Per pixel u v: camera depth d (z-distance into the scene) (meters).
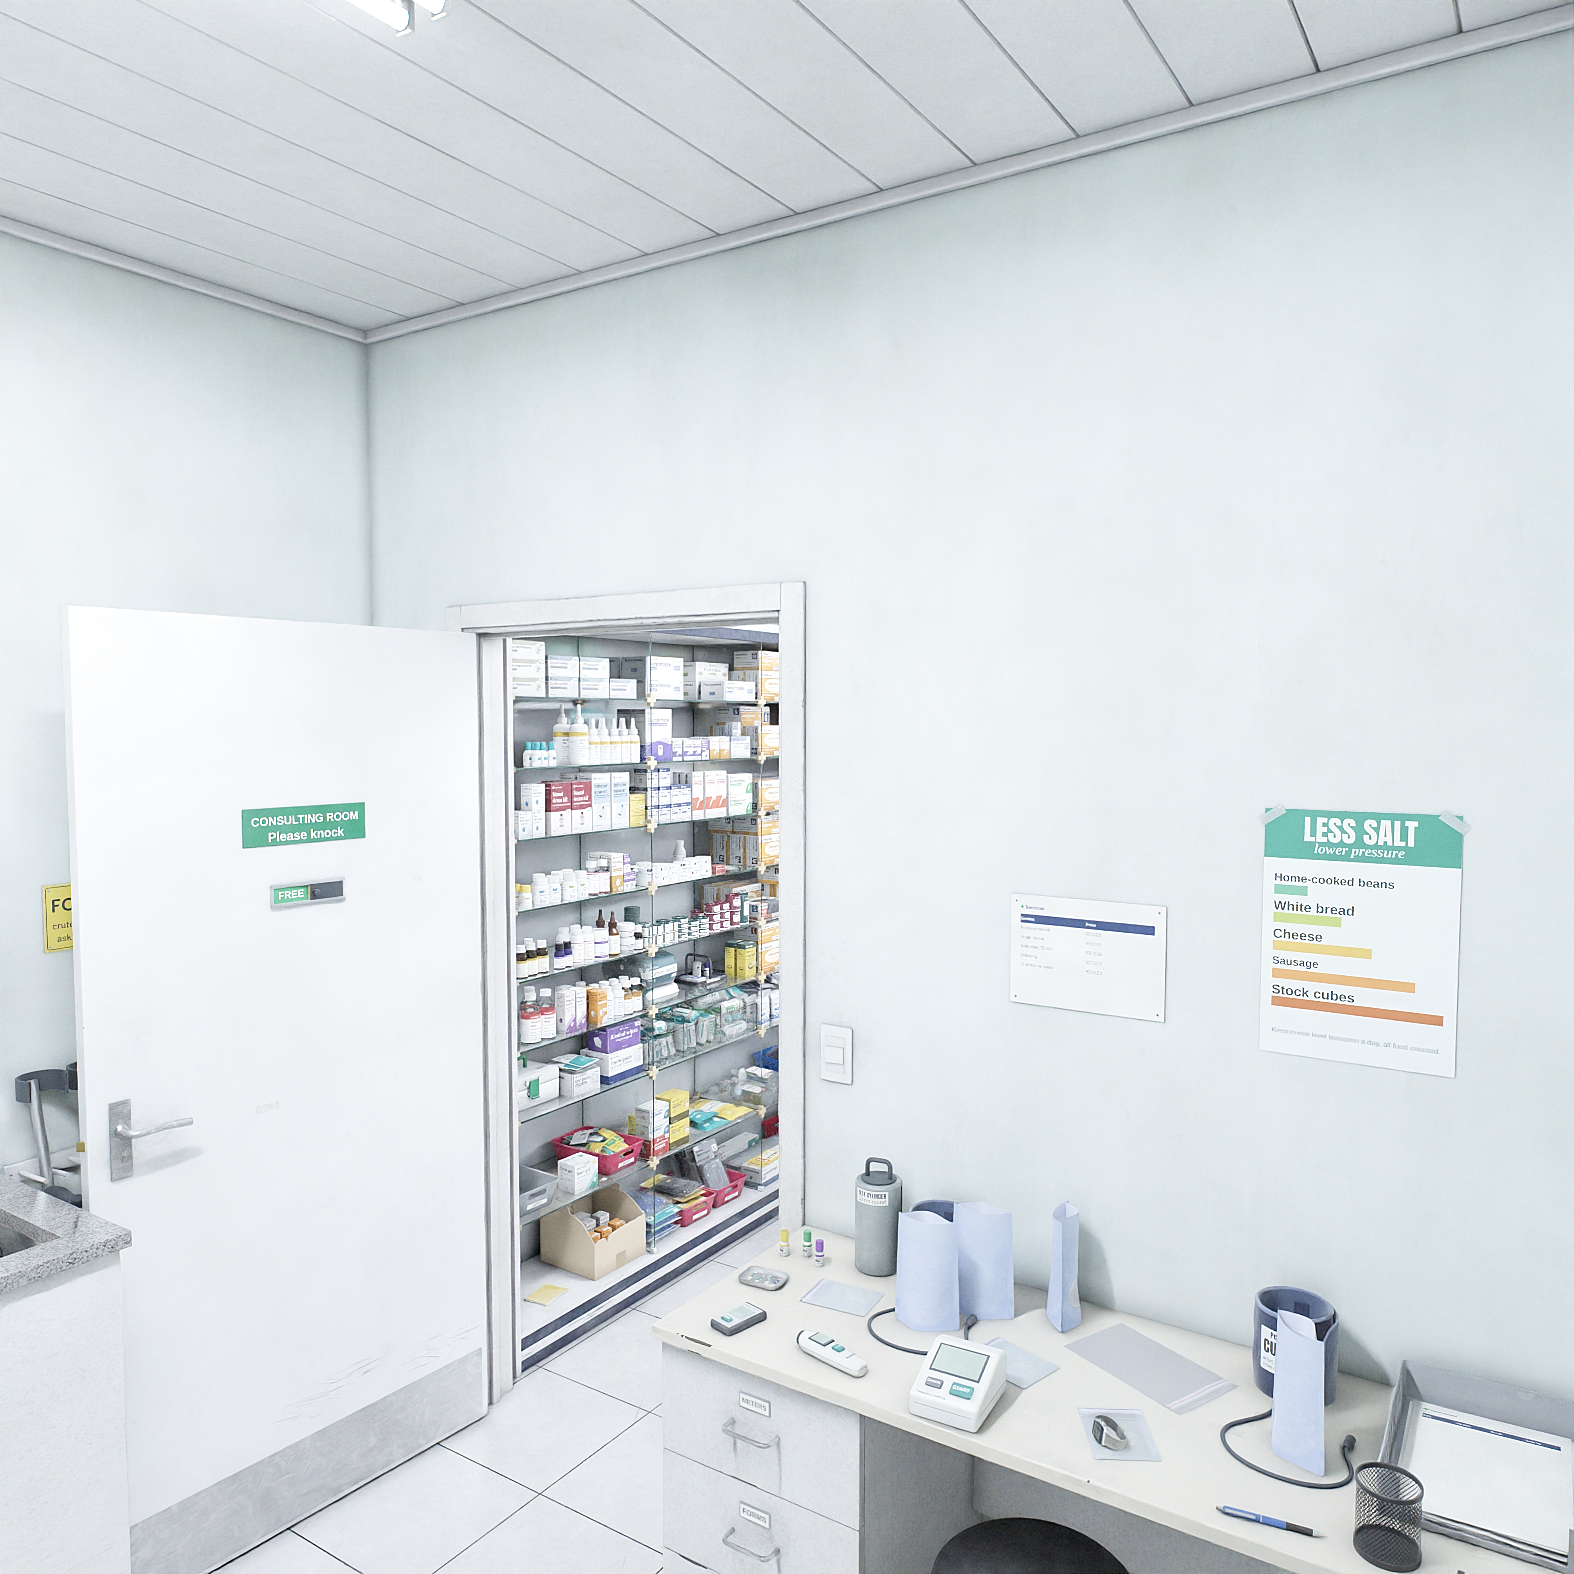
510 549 3.010
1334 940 2.002
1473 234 1.845
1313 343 1.976
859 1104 2.529
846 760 2.505
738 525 2.625
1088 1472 1.759
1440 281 1.872
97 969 2.380
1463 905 1.898
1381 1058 1.971
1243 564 2.053
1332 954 2.004
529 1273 3.771
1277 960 2.053
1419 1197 1.953
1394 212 1.902
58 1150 2.670
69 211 2.472
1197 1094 2.141
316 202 2.427
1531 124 1.797
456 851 3.056
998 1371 1.929
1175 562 2.116
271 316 3.031
